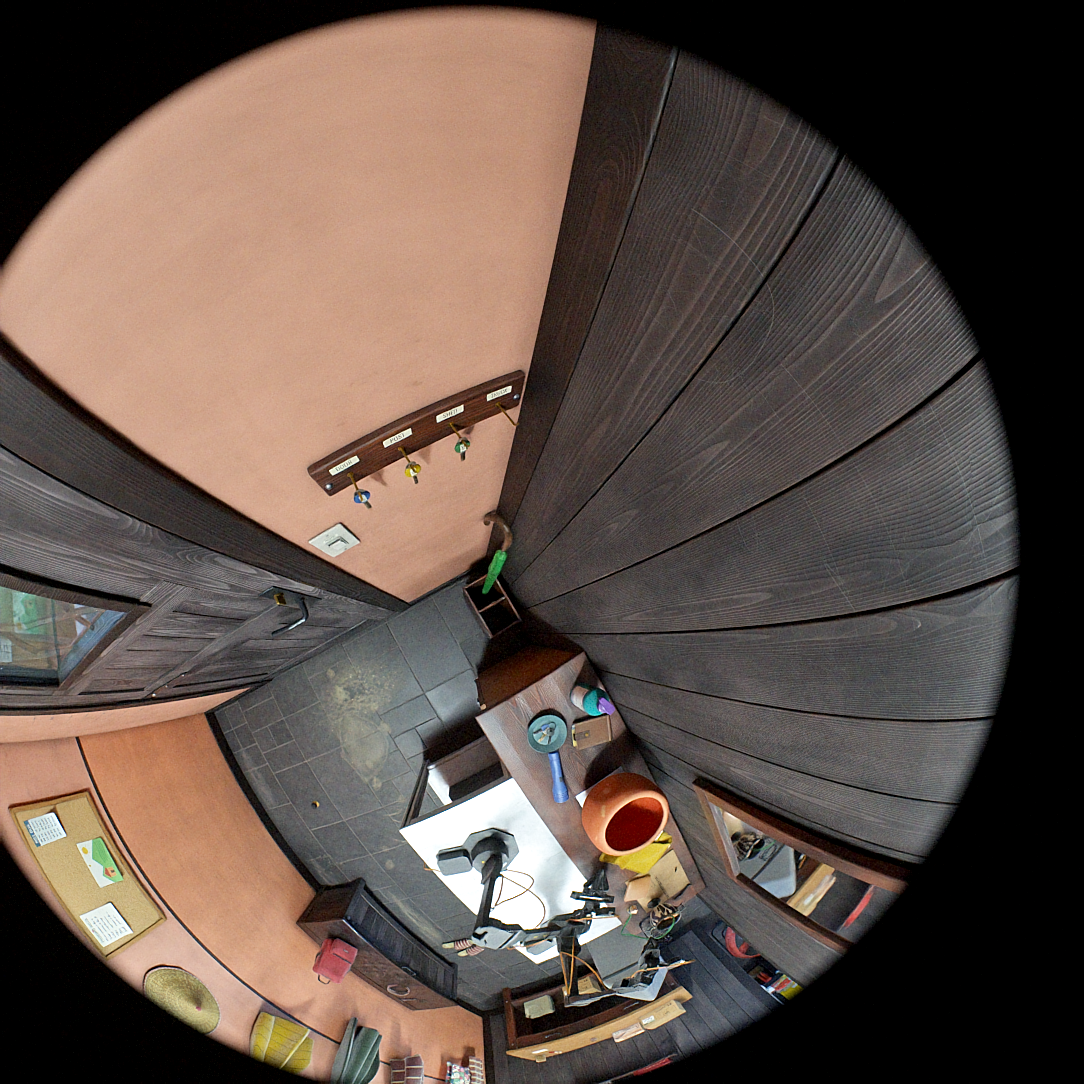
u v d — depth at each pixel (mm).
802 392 123
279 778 1473
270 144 54
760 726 280
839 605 148
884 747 84
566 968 464
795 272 73
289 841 1348
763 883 244
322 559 652
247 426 266
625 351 258
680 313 178
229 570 467
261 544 443
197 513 299
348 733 1575
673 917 457
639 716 695
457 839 849
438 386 379
